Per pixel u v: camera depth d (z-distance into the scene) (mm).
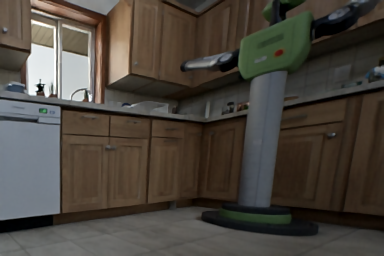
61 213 1431
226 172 1808
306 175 1390
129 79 1991
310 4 1486
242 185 1390
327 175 1312
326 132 1306
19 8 1425
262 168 1295
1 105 1142
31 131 1234
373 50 1425
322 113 1315
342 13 1048
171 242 1089
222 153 1824
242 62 1339
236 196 1752
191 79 2227
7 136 1180
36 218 1420
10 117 1199
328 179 1310
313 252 921
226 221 1330
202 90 2318
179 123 1779
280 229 1158
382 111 1137
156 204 1921
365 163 1190
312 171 1368
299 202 1425
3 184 1202
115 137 1545
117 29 1960
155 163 1726
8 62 1632
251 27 1772
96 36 2133
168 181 1808
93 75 2197
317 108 1331
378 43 1408
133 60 1860
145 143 1645
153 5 1882
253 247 995
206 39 2075
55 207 1358
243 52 1332
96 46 2142
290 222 1256
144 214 1785
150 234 1232
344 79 1533
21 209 1265
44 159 1288
